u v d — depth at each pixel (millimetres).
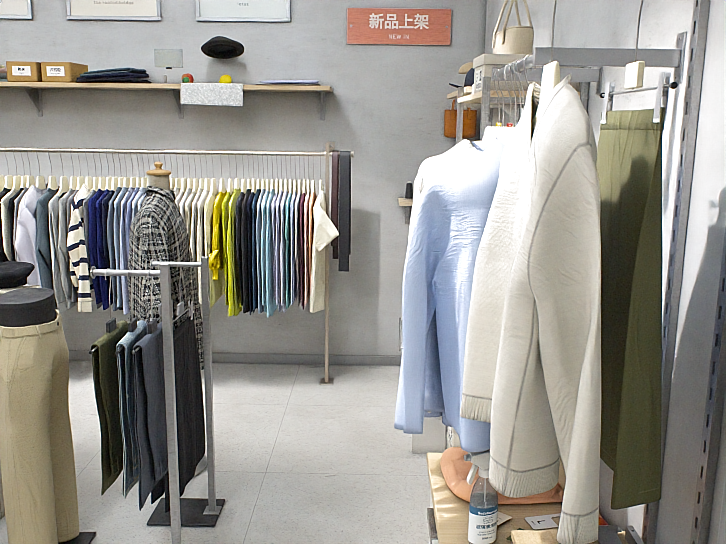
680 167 1473
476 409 1505
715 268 1354
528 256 1062
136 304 2992
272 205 4012
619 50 1515
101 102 4433
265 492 3089
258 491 3096
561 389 1107
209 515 2880
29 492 2350
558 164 1046
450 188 1655
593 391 1037
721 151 1338
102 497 3030
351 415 3913
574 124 1033
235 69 4381
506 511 1977
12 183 4234
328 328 4338
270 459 3391
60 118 4456
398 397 1768
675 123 1546
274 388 4294
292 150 4471
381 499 3044
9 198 4091
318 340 4710
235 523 2848
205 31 4340
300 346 4720
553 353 1087
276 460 3382
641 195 1170
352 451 3485
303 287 4163
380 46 4341
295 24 4324
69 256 4055
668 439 1556
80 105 4438
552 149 1050
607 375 1318
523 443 1142
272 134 4454
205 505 2954
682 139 1465
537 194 1069
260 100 4415
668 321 1520
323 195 4080
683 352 1488
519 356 1103
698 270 1425
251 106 4423
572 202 1056
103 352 2138
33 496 2360
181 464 2773
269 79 4390
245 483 3163
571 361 1106
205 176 4512
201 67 4382
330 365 4714
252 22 4326
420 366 1719
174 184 4217
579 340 1101
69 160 4506
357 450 3496
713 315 1359
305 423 3801
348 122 4432
